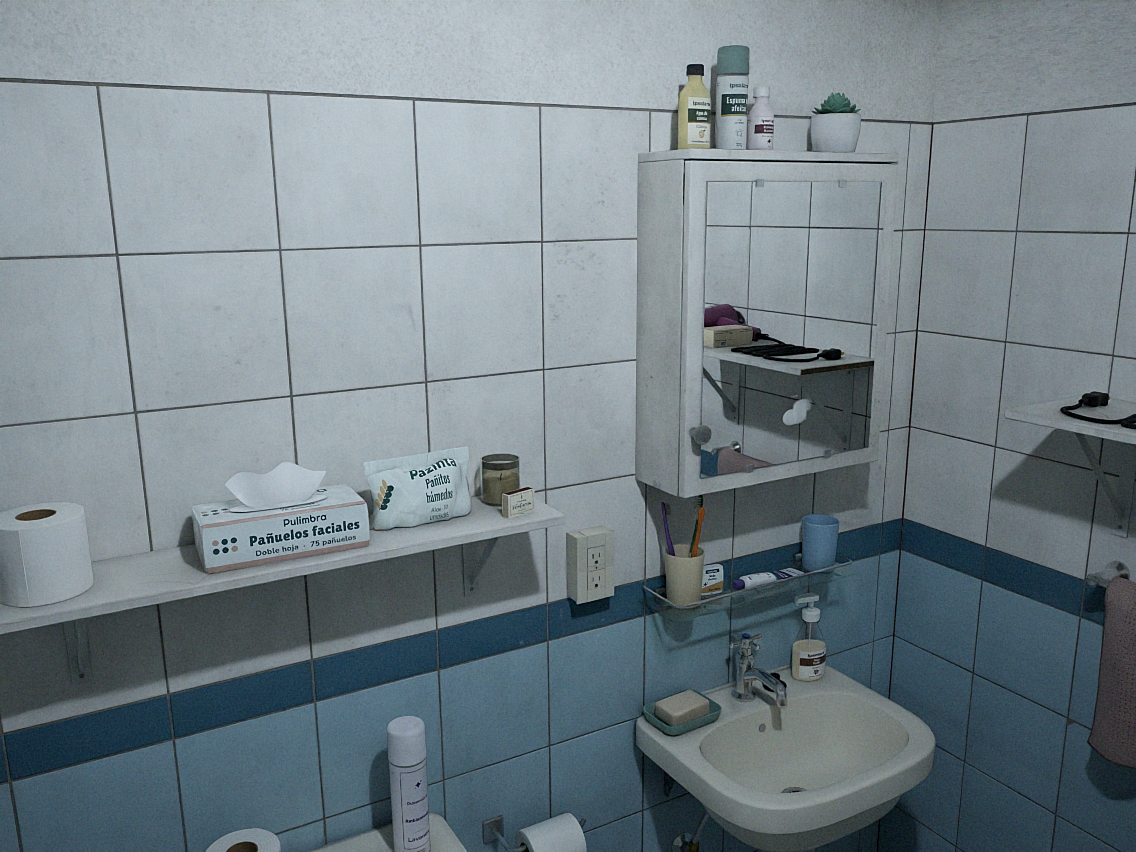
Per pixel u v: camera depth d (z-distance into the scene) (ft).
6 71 3.599
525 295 4.856
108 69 3.763
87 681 4.149
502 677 5.248
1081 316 5.355
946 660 6.488
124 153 3.833
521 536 5.129
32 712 4.074
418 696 5.005
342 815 4.921
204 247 4.051
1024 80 5.496
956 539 6.288
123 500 4.089
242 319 4.187
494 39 4.524
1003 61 5.594
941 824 6.696
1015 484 5.853
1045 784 5.926
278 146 4.120
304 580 4.572
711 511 5.769
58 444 3.921
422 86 4.397
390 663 4.886
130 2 3.754
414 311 4.576
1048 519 5.687
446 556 4.925
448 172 4.524
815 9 5.434
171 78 3.878
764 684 5.768
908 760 5.281
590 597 5.276
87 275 3.854
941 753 6.619
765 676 5.748
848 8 5.552
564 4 4.666
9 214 3.679
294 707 4.676
